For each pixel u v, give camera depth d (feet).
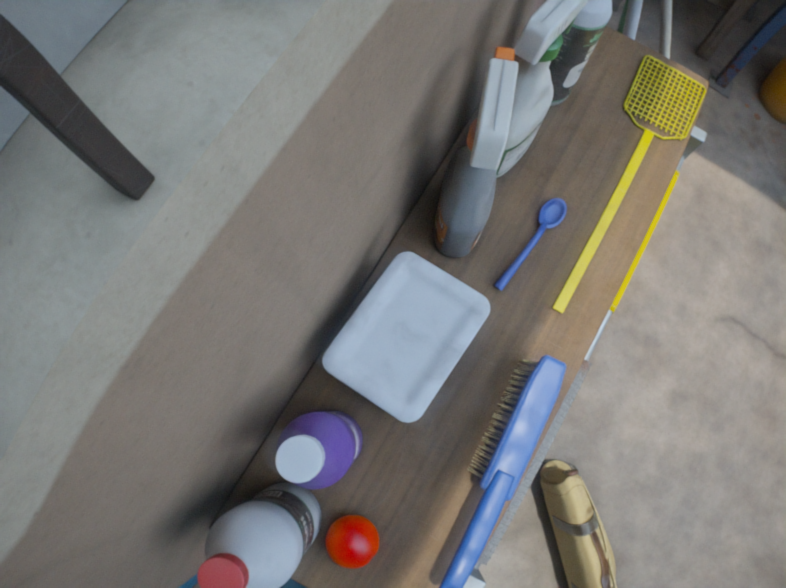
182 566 1.824
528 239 2.183
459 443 1.972
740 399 4.579
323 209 1.180
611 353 4.685
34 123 0.662
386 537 1.885
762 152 5.248
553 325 2.091
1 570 0.676
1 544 0.638
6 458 0.557
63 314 0.595
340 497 1.919
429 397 1.677
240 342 1.152
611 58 2.421
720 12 5.763
